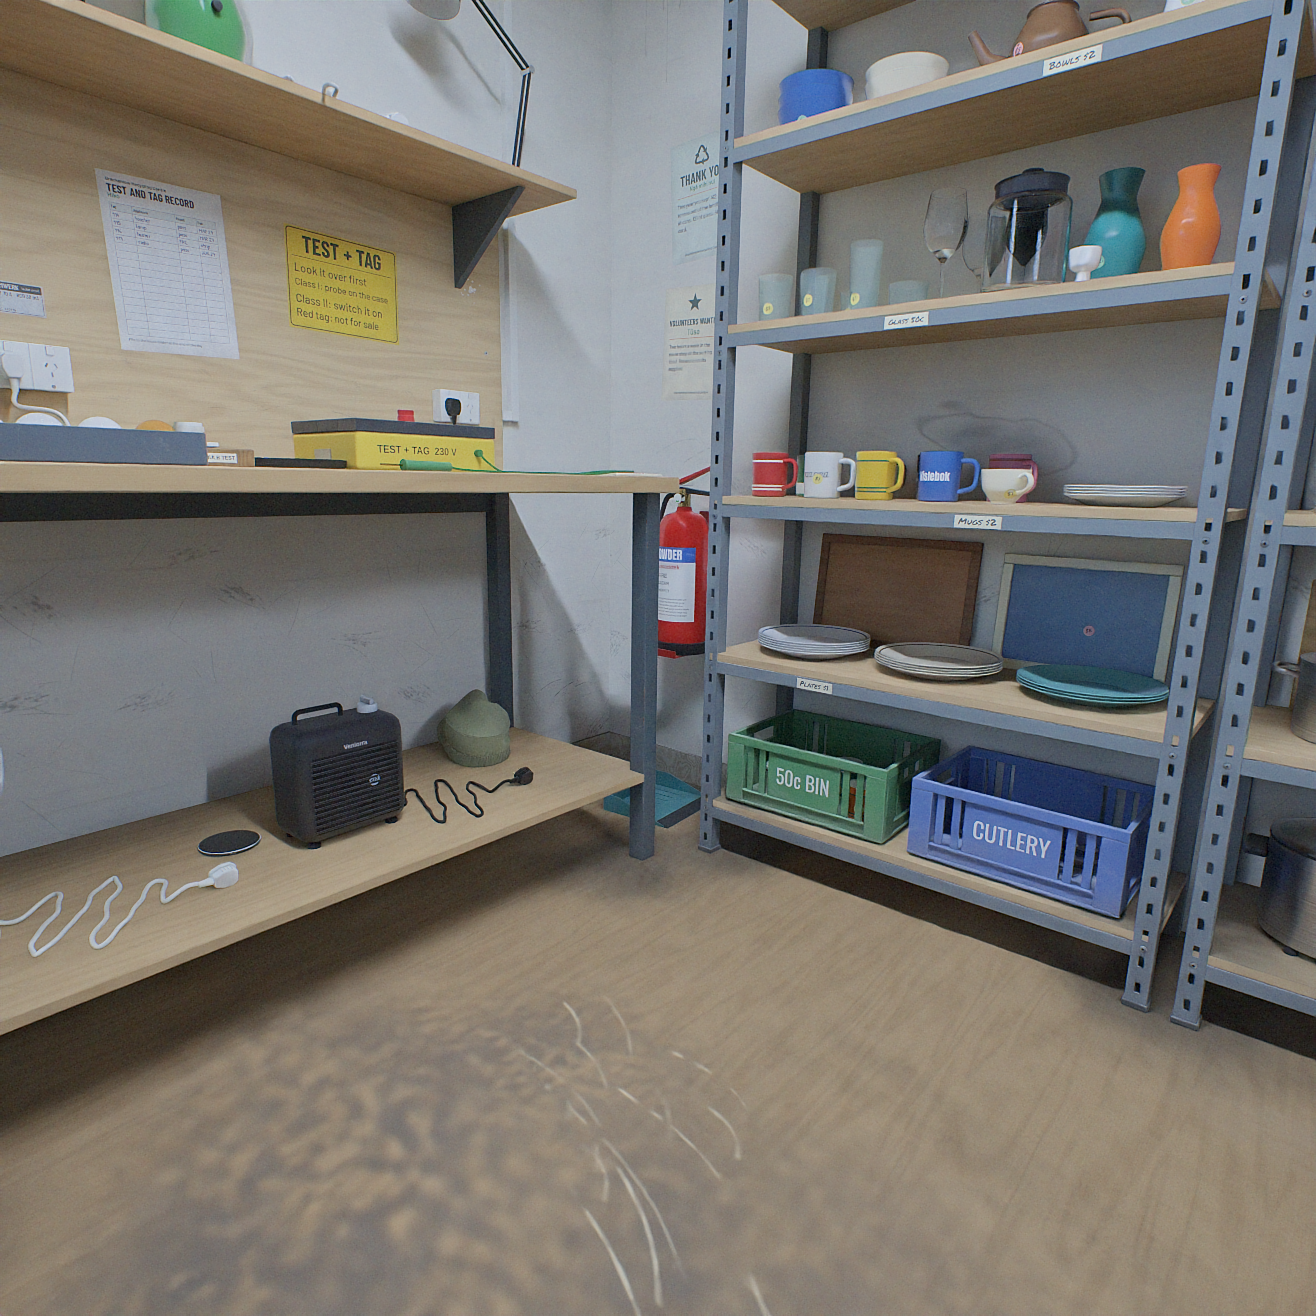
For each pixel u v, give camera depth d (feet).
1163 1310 3.044
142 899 4.363
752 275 7.012
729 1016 4.674
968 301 4.819
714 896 6.023
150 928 4.120
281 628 6.038
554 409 7.697
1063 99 4.840
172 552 5.411
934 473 5.289
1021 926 5.686
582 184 7.555
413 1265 3.164
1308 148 4.609
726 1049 4.402
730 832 7.127
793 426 6.843
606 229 7.856
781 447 7.082
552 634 8.101
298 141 5.293
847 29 6.193
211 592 5.632
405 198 6.212
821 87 5.451
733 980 5.012
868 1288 3.107
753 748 6.385
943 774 6.592
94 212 4.780
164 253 5.073
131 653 5.316
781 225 6.773
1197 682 4.378
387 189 6.095
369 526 6.449
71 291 4.752
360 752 5.097
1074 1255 3.256
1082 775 5.759
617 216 7.832
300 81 5.581
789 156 5.756
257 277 5.503
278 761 4.975
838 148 5.604
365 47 5.878
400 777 5.371
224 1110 3.919
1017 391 5.816
